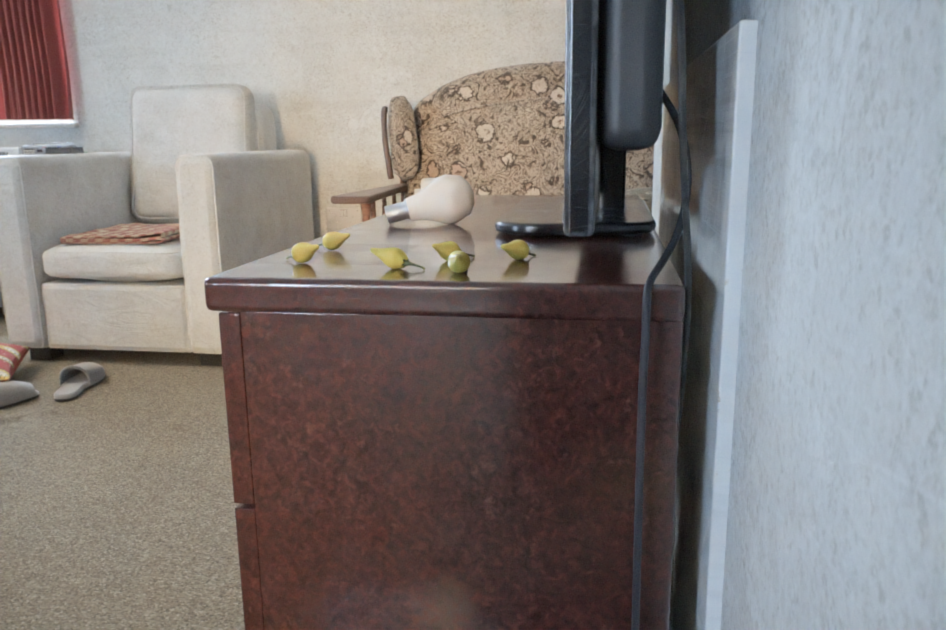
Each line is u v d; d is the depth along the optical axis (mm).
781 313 450
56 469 1825
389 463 653
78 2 3347
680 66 509
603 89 567
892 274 278
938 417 237
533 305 594
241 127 3009
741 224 572
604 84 566
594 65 549
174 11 3292
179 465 1839
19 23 3309
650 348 599
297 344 643
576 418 620
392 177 2947
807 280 394
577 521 639
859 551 306
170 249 2568
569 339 607
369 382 640
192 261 2515
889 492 275
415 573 672
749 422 539
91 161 2895
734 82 560
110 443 1978
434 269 657
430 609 677
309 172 3231
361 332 632
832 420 345
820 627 356
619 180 958
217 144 3003
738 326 589
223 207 2515
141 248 2571
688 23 1029
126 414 2185
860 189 315
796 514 404
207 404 2260
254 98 3319
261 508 681
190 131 3018
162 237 2596
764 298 498
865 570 298
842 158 340
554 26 3075
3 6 3285
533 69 2976
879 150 294
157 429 2069
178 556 1438
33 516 1598
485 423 633
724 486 616
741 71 550
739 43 547
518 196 1432
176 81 3355
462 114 3021
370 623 689
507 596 663
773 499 459
